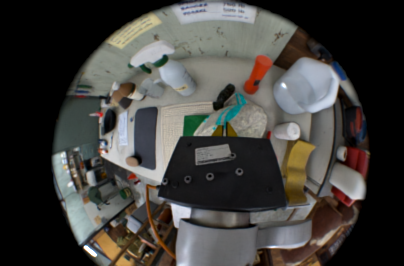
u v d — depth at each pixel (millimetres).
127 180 1754
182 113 310
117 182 1943
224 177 73
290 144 256
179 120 318
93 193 988
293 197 216
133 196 1878
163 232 1139
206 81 271
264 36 74
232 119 165
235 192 65
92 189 976
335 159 147
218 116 164
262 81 238
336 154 142
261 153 83
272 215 1362
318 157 238
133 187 1772
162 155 367
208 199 64
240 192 65
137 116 340
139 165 403
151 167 389
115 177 1909
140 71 269
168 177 77
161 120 328
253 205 57
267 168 73
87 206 708
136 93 254
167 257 657
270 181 66
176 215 524
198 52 210
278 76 215
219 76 259
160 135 348
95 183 1493
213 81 268
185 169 81
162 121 328
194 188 70
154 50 74
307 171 303
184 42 146
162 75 157
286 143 278
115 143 416
